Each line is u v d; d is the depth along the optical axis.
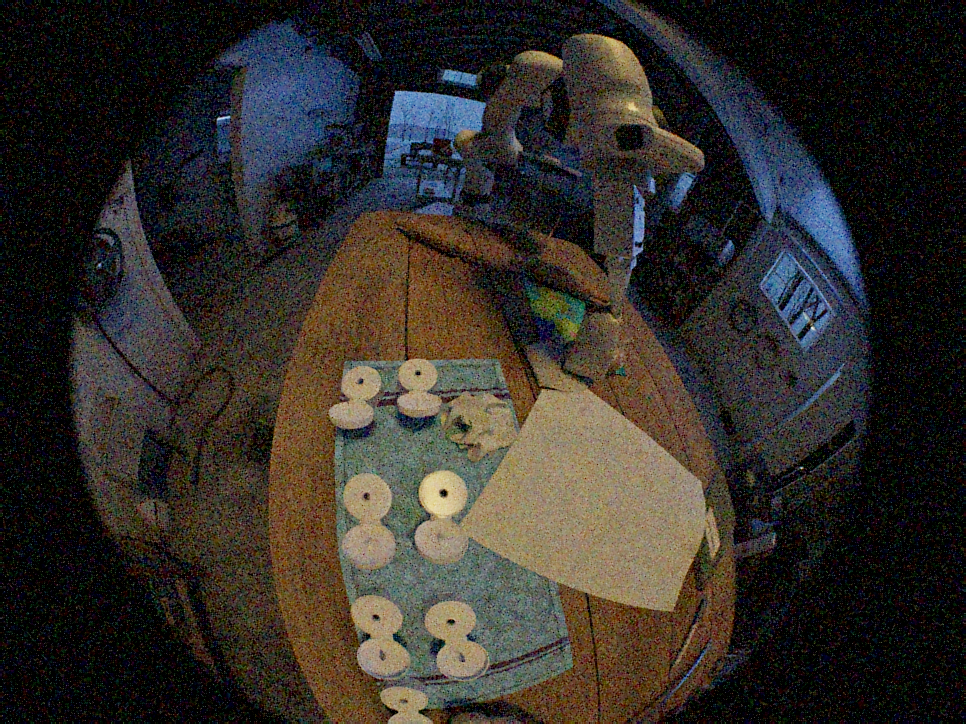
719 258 1.626
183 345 0.714
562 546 0.172
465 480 0.196
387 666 0.058
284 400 0.194
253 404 0.878
